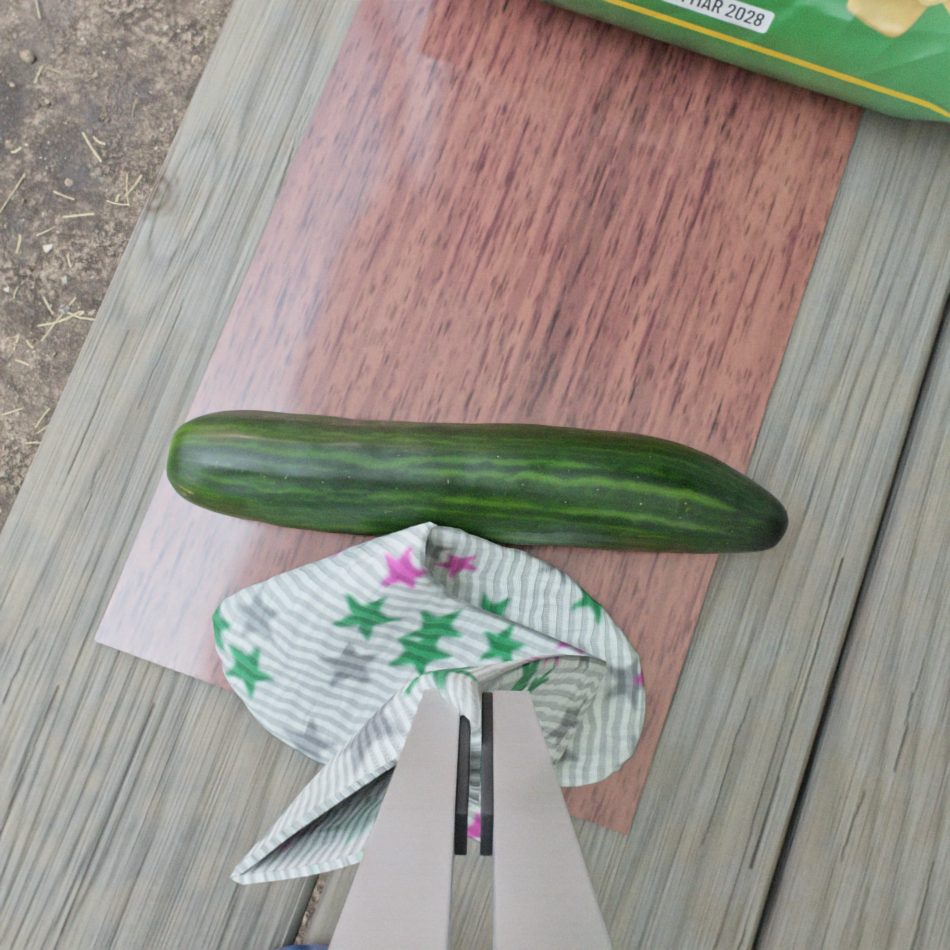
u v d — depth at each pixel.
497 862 0.120
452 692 0.155
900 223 0.313
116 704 0.281
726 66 0.315
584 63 0.313
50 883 0.273
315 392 0.294
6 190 1.056
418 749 0.143
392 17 0.311
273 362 0.295
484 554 0.274
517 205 0.305
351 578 0.257
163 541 0.286
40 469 0.288
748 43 0.281
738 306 0.305
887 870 0.286
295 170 0.303
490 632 0.278
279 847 0.173
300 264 0.299
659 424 0.298
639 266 0.305
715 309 0.304
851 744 0.290
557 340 0.300
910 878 0.286
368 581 0.256
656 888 0.282
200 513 0.288
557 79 0.312
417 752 0.142
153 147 1.072
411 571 0.253
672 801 0.285
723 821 0.285
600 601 0.290
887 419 0.304
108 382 0.293
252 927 0.275
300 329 0.296
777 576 0.296
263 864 0.166
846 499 0.300
